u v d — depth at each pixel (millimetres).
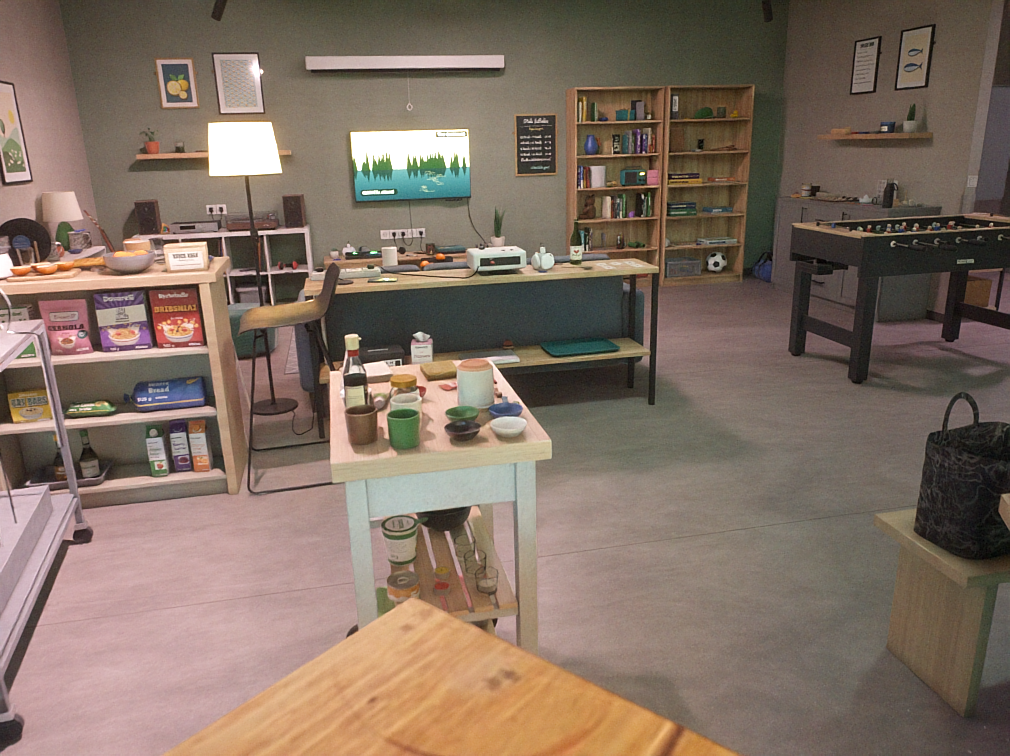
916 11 6115
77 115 6665
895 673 2199
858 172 6953
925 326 6048
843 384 4719
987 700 2085
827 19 7189
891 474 3468
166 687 2226
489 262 4054
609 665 2266
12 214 5136
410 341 4431
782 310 6730
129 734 2051
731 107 7893
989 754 1906
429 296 4381
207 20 6701
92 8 6497
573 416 4305
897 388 4618
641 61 7591
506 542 2976
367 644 1089
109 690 2220
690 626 2435
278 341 5877
